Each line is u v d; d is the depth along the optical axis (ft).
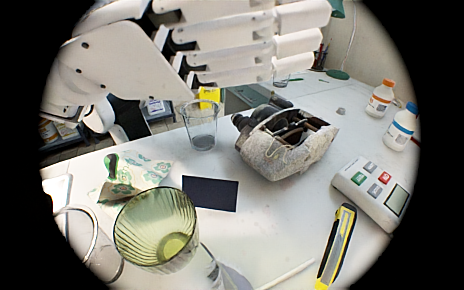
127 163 0.921
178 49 0.311
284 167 0.863
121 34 0.236
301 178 1.040
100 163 1.104
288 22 0.258
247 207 0.886
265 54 0.329
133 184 0.901
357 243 0.713
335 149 1.259
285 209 0.876
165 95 0.445
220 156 1.185
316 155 0.988
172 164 1.118
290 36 0.312
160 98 0.469
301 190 0.970
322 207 0.880
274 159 0.905
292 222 0.819
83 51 0.280
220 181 0.827
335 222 0.793
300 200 0.918
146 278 0.608
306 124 1.186
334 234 0.721
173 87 0.395
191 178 0.841
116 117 1.712
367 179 0.872
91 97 0.454
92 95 0.456
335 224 0.762
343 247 0.673
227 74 0.393
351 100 1.993
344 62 2.635
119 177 0.903
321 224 0.805
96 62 0.317
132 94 0.464
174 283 0.604
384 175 0.874
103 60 0.309
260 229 0.793
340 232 0.734
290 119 1.253
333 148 1.268
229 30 0.267
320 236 0.757
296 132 1.136
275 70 0.393
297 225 0.806
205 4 0.219
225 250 0.716
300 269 0.635
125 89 0.436
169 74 0.340
